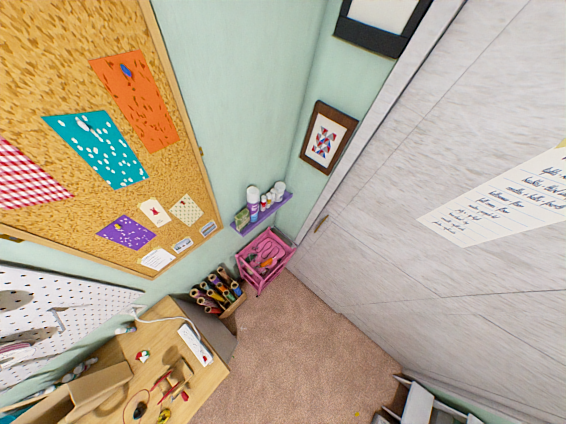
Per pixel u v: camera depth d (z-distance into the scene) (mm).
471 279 620
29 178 262
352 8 411
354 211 757
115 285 542
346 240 911
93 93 251
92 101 254
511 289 568
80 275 432
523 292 553
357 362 1554
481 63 362
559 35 319
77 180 297
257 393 1410
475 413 1192
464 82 383
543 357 689
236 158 543
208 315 1302
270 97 483
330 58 487
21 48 205
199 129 394
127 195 369
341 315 1726
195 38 296
